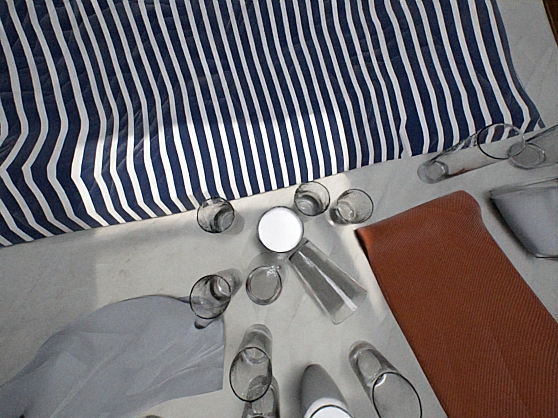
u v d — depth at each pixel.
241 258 0.512
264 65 0.564
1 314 0.496
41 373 0.389
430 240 0.513
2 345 0.486
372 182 0.547
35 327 0.491
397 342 0.483
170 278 0.504
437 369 0.470
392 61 0.567
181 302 0.451
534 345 0.482
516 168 0.552
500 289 0.499
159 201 0.485
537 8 0.624
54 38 0.559
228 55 0.559
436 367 0.470
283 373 0.471
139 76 0.539
